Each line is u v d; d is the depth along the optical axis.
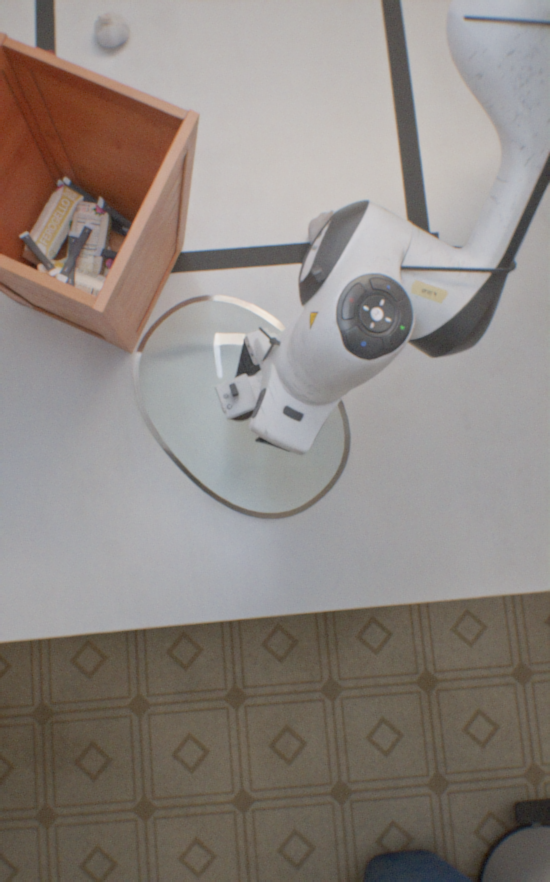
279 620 1.958
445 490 1.094
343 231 0.728
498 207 0.730
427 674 1.941
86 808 1.884
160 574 1.072
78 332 1.126
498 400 1.115
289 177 1.167
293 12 1.211
